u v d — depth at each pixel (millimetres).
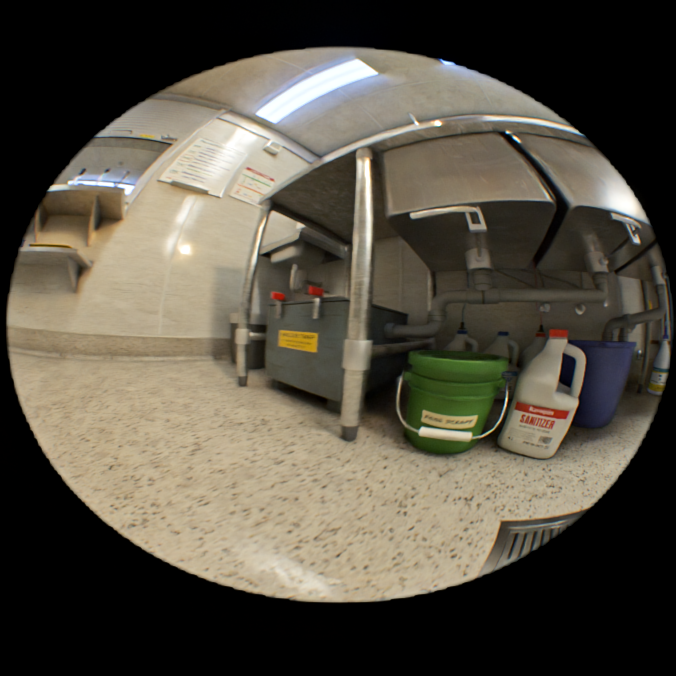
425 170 292
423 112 647
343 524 115
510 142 159
